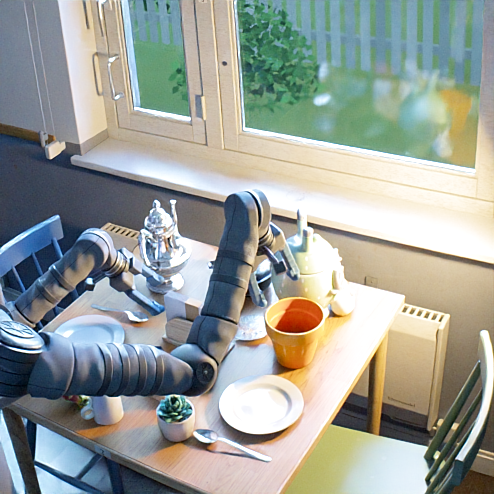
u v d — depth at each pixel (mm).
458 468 1408
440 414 2312
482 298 2088
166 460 1644
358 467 1879
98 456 2368
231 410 1743
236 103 2550
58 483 2489
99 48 2791
